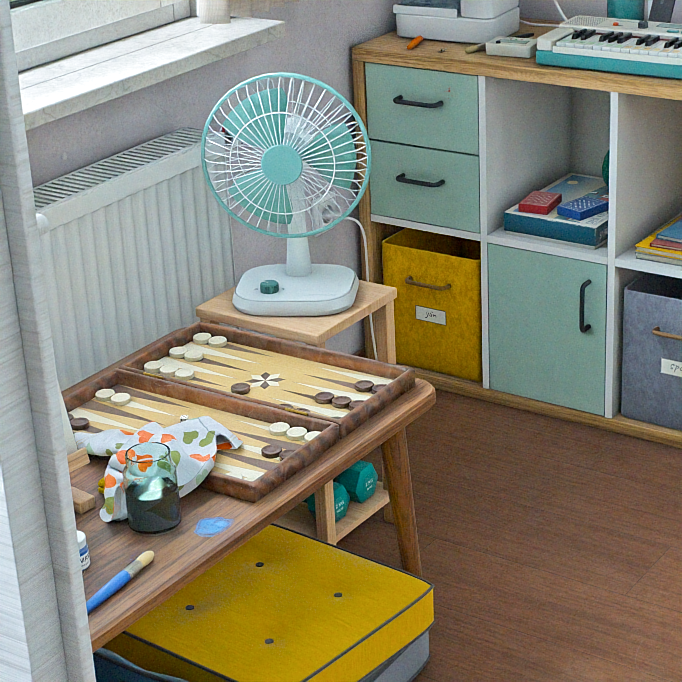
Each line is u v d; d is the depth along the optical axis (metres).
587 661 2.720
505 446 3.435
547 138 3.624
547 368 3.515
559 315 3.448
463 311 3.610
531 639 2.786
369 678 2.569
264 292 2.907
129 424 2.556
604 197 3.518
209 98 3.171
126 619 2.080
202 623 2.558
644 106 3.298
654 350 3.364
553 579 2.955
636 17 3.426
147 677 2.402
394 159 3.551
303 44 3.388
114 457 2.362
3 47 1.513
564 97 3.654
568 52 3.237
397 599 2.613
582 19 3.368
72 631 1.771
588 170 3.724
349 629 2.534
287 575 2.684
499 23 3.462
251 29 3.081
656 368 3.377
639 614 2.839
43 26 2.861
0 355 1.621
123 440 2.442
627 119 3.244
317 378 2.678
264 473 2.337
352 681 2.519
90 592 2.126
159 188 2.916
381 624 2.550
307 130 2.872
